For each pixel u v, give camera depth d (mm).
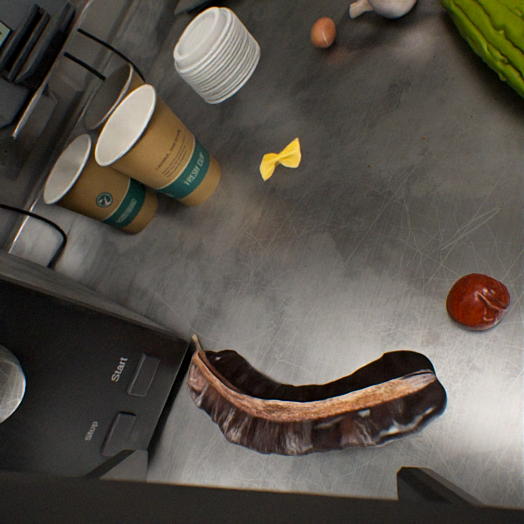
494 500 166
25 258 582
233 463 256
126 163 340
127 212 438
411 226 242
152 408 291
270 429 219
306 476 222
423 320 215
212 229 376
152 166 348
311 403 207
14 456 225
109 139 387
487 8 228
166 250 414
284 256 301
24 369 223
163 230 435
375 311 235
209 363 286
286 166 340
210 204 396
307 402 208
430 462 187
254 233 334
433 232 232
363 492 200
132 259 454
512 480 165
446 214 231
